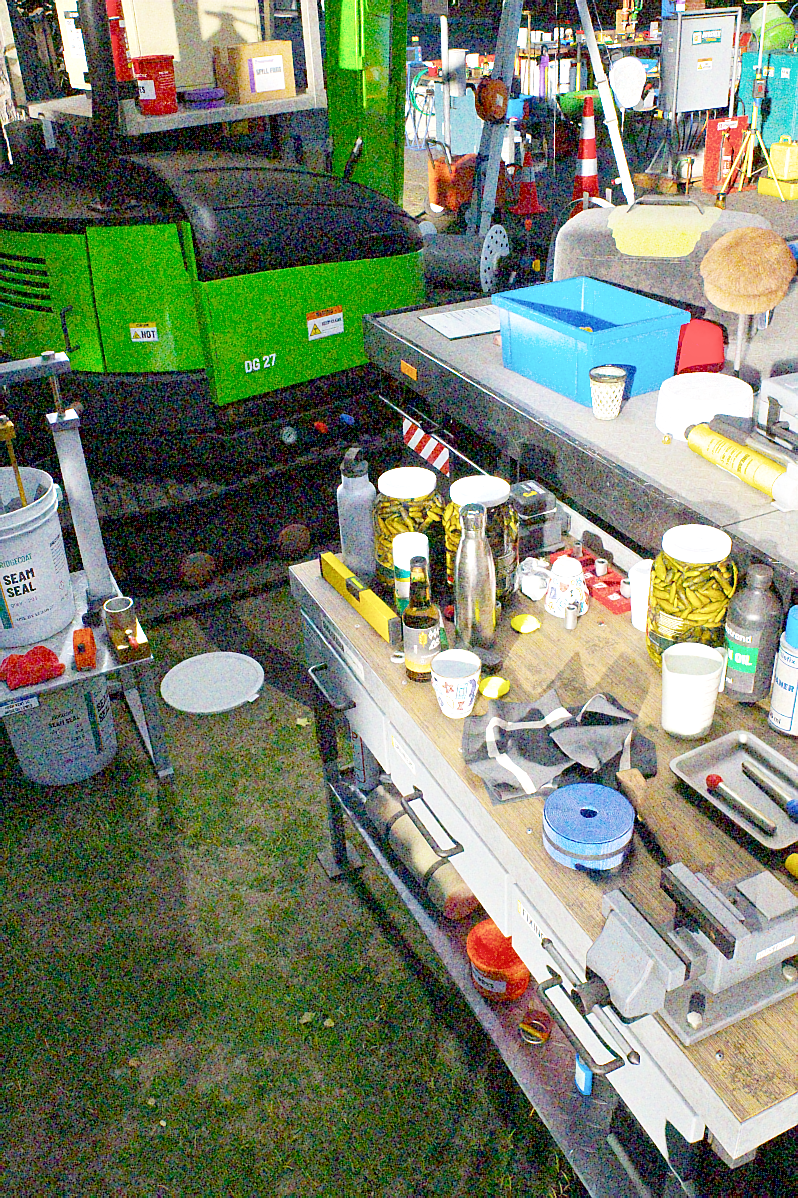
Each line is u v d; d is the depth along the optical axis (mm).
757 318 2585
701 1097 1151
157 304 3106
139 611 3488
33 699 2480
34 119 3924
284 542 3653
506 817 1500
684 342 2408
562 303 2568
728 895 1244
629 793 1470
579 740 1571
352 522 1988
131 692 3141
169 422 3278
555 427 2192
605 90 6138
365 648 1883
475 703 1729
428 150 8143
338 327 3353
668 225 2537
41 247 3123
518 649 1854
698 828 1460
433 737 1661
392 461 3734
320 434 3475
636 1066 1269
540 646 1859
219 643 3394
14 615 2589
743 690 1677
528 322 2393
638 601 1853
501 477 2628
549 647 1854
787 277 2158
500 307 2461
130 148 3290
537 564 2059
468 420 2517
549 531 2118
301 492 3623
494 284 4441
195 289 3071
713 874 1387
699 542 1677
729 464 1956
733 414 2094
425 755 1687
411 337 2790
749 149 8374
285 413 3385
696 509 1875
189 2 3448
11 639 2623
